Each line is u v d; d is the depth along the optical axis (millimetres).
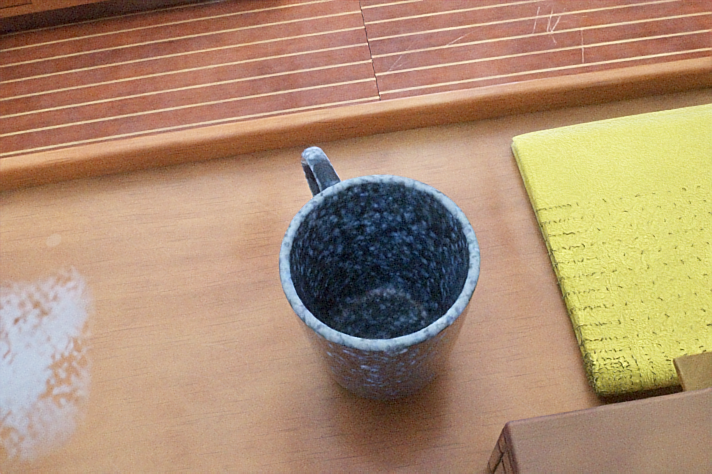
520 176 420
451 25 1578
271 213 417
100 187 436
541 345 363
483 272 387
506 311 374
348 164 433
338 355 286
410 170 427
